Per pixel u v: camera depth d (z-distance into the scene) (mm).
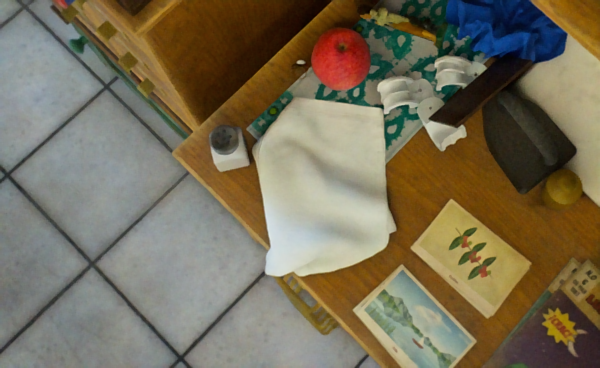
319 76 1544
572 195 1486
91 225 2340
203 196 2364
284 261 1486
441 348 1467
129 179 2374
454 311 1486
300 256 1481
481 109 1581
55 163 2383
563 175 1468
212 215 2350
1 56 2461
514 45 1579
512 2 1624
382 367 1464
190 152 1552
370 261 1506
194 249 2326
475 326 1480
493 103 1545
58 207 2351
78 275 2305
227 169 1537
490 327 1480
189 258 2320
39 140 2399
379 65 1600
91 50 2469
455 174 1548
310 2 1819
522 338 1470
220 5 1512
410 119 1573
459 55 1607
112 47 1950
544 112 1543
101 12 1545
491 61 1606
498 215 1530
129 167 2382
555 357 1463
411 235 1519
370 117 1569
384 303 1484
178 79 1592
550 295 1492
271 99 1580
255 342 2266
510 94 1483
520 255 1509
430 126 1548
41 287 2296
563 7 1158
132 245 2327
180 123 1928
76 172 2377
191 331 2271
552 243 1519
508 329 1480
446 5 1633
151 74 1728
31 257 2316
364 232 1503
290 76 1592
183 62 1558
